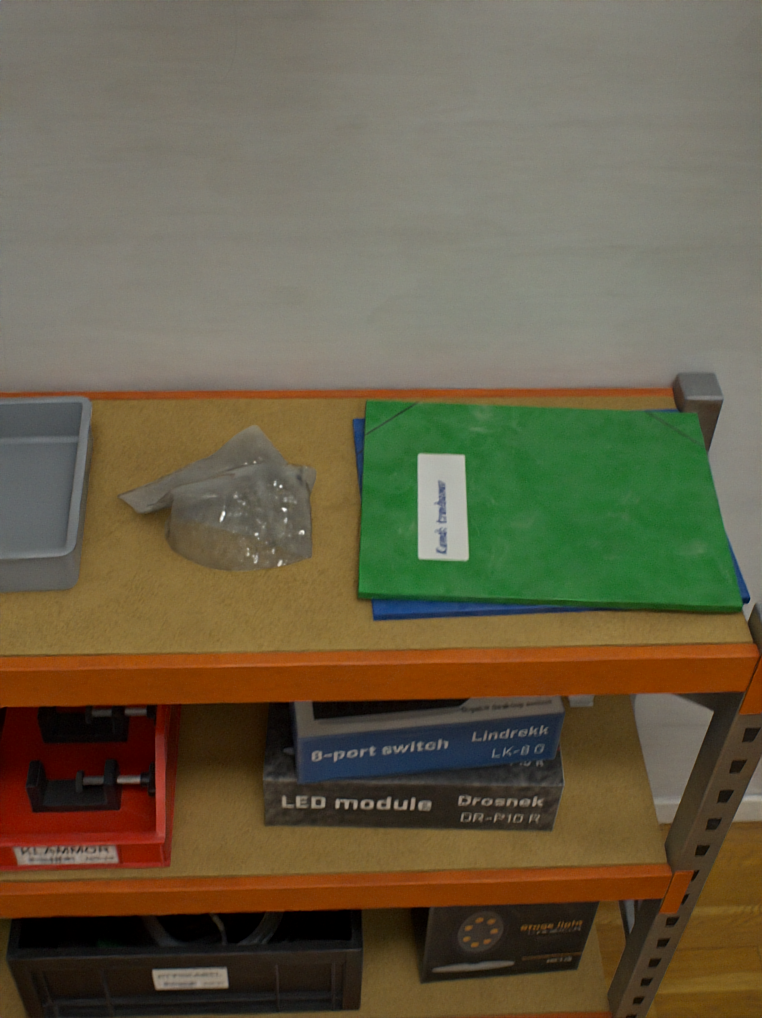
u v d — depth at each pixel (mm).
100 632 1031
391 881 1277
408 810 1294
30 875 1268
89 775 1341
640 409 1252
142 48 1012
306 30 1008
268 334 1221
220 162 1088
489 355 1252
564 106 1066
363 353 1243
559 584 1062
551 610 1059
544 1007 1557
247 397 1245
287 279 1177
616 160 1105
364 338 1230
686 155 1105
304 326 1216
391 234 1148
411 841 1311
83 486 1113
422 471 1153
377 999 1558
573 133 1085
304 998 1511
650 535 1105
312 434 1210
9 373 1238
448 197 1123
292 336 1224
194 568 1084
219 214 1124
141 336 1215
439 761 1254
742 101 1071
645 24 1018
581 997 1568
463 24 1011
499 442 1184
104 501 1137
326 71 1034
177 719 1392
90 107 1046
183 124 1061
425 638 1039
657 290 1206
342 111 1060
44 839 1228
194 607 1054
